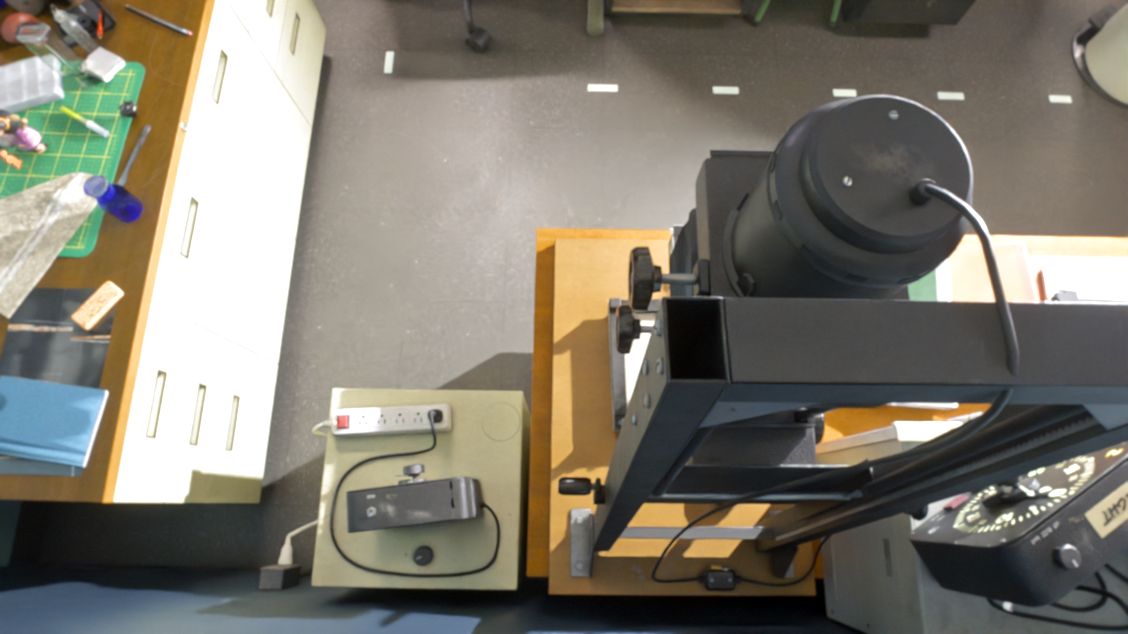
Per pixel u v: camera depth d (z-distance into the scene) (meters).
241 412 1.653
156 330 1.300
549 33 2.315
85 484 1.151
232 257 1.599
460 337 1.995
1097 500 0.644
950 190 0.398
